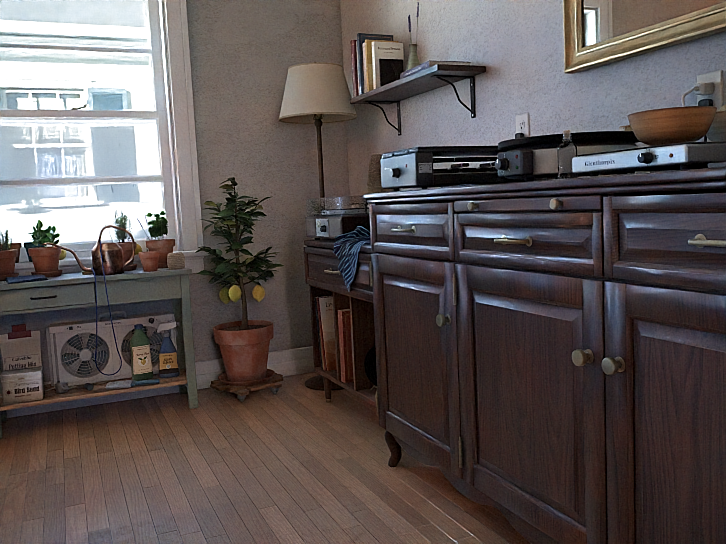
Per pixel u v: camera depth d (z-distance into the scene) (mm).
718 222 1054
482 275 1645
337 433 2655
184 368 3321
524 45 2248
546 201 1410
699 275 1085
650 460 1212
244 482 2225
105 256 2897
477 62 2499
